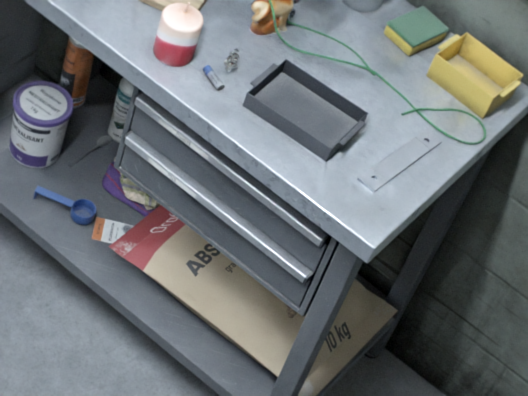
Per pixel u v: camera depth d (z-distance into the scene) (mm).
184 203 2521
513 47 2543
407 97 2459
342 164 2312
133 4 2442
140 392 2945
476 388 3062
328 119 2370
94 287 2915
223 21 2470
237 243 2486
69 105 3002
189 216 2531
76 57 3093
